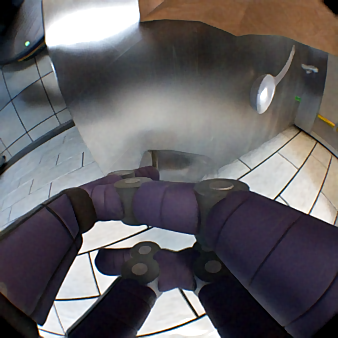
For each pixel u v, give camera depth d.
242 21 0.091
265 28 0.076
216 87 0.189
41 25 0.204
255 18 0.068
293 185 0.271
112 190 0.060
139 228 0.268
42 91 0.591
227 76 0.183
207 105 0.205
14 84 0.415
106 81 0.125
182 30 0.115
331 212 0.173
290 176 0.294
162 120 0.188
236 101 0.226
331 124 0.261
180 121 0.203
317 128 0.351
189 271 0.055
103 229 0.270
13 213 0.302
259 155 0.369
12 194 0.382
